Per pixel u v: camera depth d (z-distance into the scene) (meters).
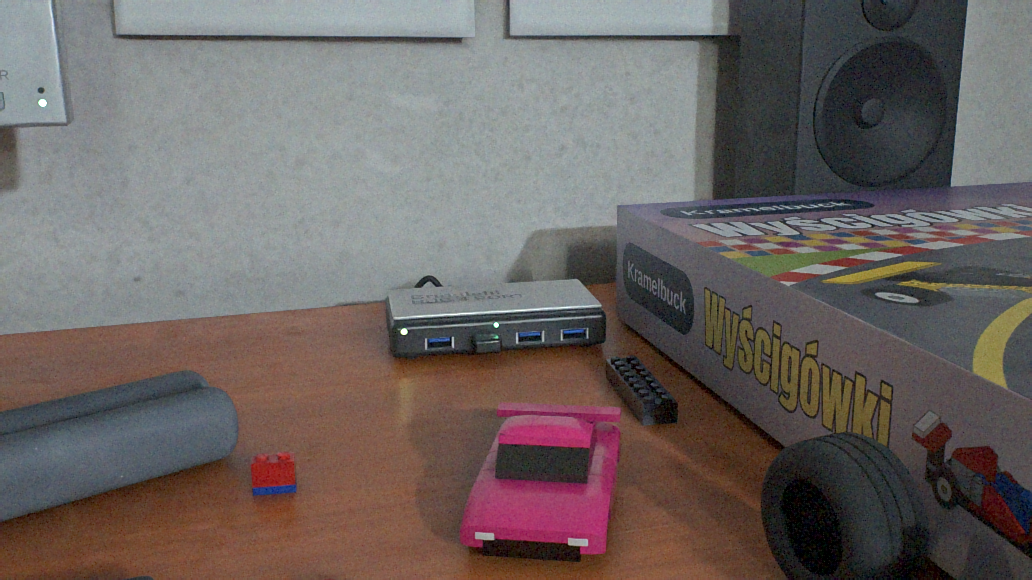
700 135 0.722
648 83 0.701
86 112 0.607
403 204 0.674
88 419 0.378
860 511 0.284
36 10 0.412
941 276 0.409
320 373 0.517
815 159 0.614
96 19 0.596
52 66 0.418
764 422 0.426
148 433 0.385
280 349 0.556
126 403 0.405
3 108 0.415
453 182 0.680
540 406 0.399
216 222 0.643
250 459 0.416
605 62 0.689
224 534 0.355
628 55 0.693
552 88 0.683
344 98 0.647
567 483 0.347
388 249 0.678
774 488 0.313
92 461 0.374
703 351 0.482
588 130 0.697
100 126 0.611
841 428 0.367
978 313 0.355
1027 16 0.774
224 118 0.629
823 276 0.412
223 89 0.625
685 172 0.725
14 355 0.551
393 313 0.537
